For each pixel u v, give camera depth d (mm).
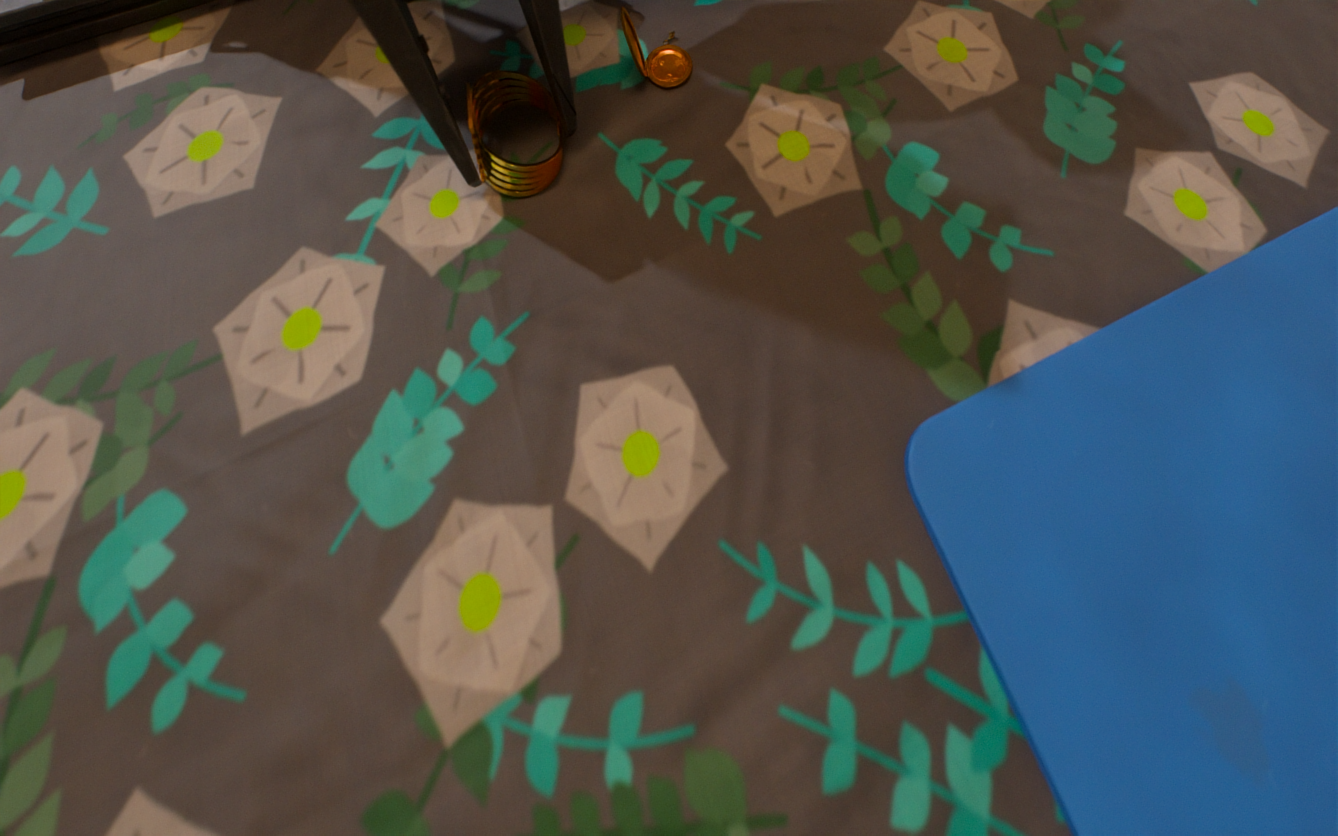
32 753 160
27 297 222
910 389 207
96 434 199
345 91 270
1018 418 198
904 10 295
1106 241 235
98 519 187
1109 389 203
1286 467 192
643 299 223
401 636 173
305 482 192
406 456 196
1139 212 241
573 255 231
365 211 240
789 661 171
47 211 240
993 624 171
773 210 241
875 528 187
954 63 279
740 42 284
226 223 237
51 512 188
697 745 162
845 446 198
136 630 173
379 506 189
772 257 231
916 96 269
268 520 187
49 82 272
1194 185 247
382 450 197
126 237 234
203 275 227
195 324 217
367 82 272
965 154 254
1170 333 212
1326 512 185
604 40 285
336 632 173
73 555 182
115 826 154
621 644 172
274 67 276
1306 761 157
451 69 276
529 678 168
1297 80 275
